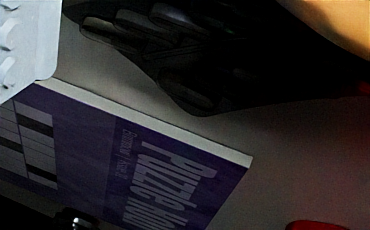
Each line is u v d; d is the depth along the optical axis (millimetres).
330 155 330
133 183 447
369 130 296
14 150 475
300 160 346
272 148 345
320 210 395
